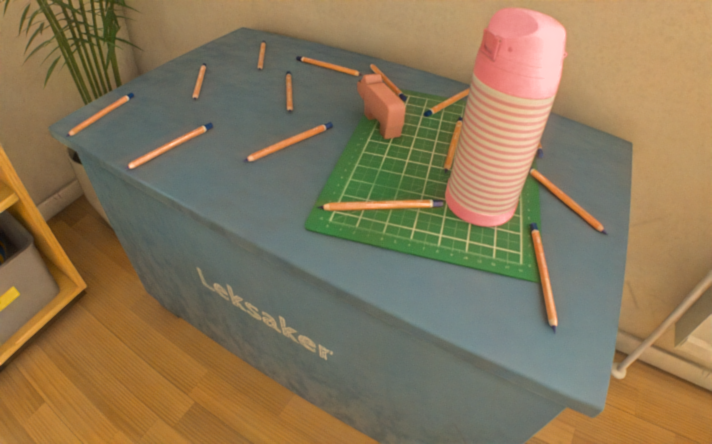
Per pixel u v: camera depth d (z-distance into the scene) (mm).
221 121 509
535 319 321
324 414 698
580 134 530
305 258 358
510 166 338
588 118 573
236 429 668
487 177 351
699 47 430
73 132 483
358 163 452
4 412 630
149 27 953
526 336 309
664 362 744
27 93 831
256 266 444
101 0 691
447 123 520
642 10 444
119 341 769
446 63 642
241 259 453
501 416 381
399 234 379
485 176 351
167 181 423
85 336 768
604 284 347
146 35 978
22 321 690
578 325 316
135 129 495
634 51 481
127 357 746
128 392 695
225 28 831
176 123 505
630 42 477
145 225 560
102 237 965
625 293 718
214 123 506
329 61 647
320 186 426
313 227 381
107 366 727
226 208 398
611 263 366
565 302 333
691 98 471
